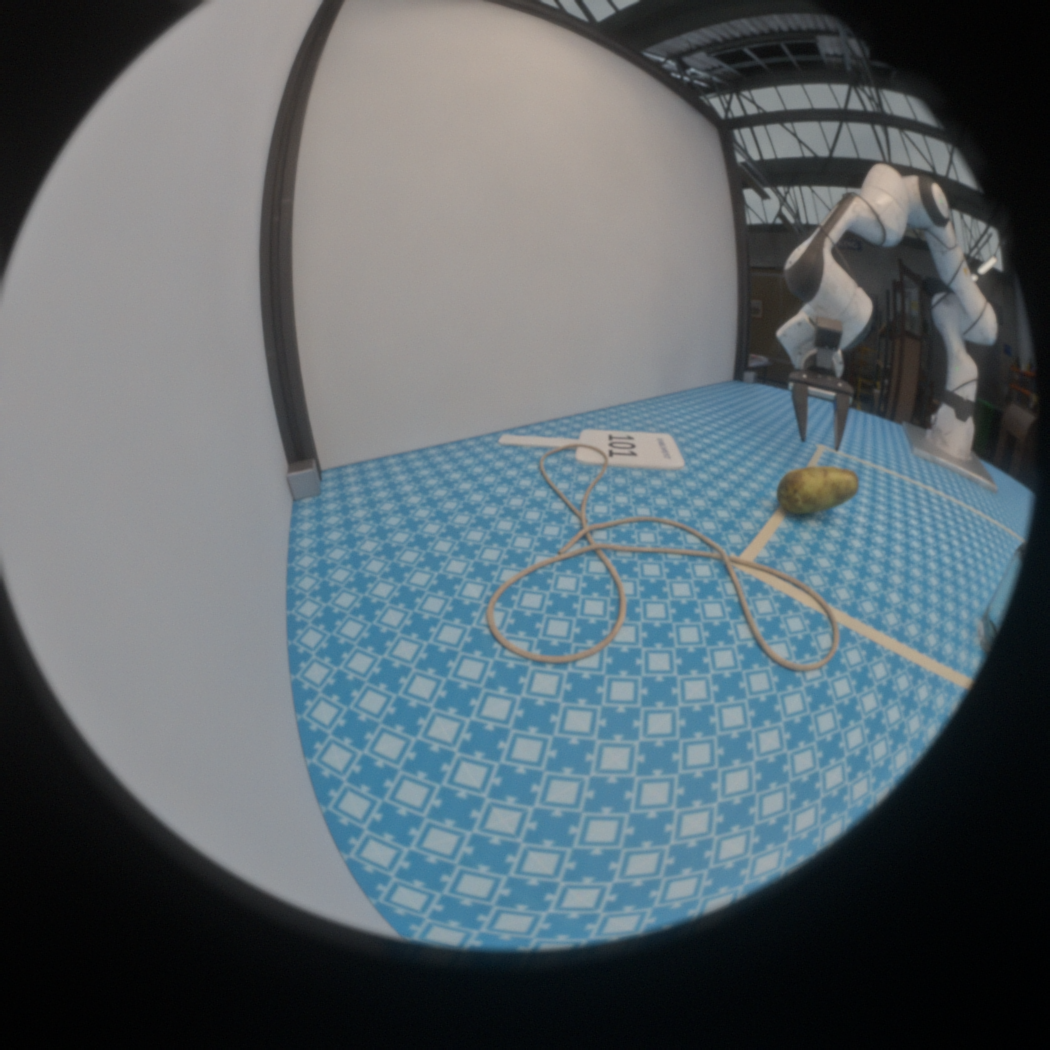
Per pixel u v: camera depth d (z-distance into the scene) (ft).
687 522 0.941
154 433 0.258
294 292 1.136
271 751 0.210
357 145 1.028
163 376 0.291
